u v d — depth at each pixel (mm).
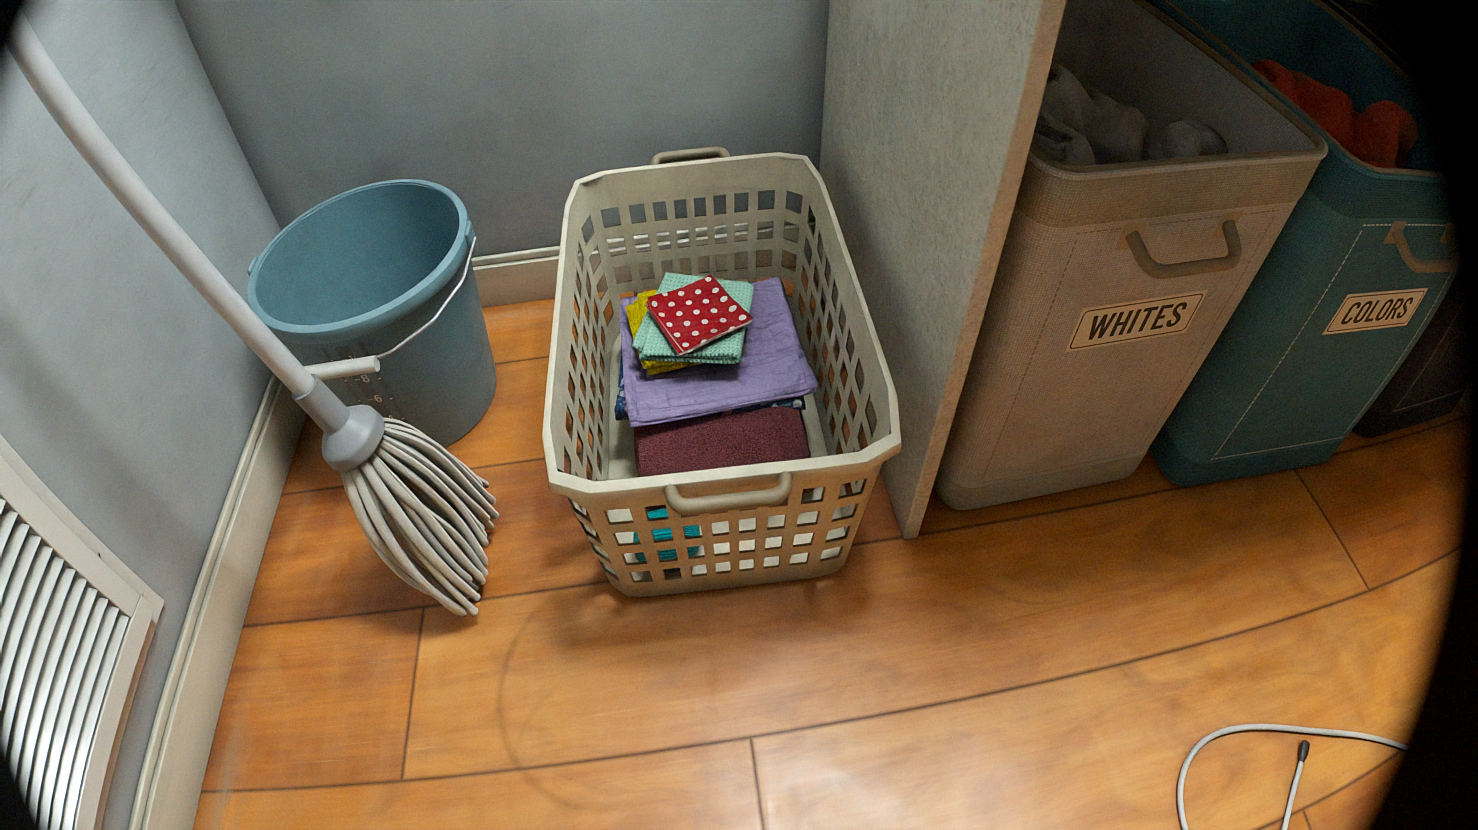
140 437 694
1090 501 864
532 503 916
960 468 811
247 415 907
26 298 546
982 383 711
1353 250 582
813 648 768
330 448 664
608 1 881
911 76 646
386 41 874
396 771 704
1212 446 799
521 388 1053
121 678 596
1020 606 782
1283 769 632
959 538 844
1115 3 797
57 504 561
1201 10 821
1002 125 487
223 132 896
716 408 874
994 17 474
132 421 684
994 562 820
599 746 714
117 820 568
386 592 843
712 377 909
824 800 668
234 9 810
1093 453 817
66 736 517
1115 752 669
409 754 716
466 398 963
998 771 671
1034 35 428
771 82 985
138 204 475
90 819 513
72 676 539
